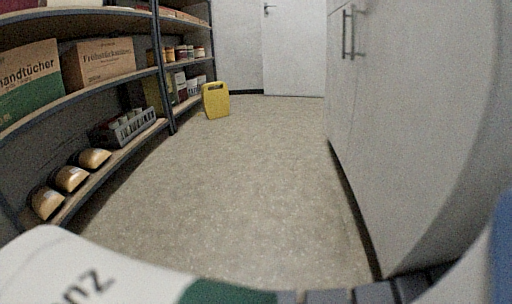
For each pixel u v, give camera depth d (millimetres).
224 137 1228
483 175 156
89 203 673
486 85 103
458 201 184
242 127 1362
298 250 522
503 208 65
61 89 434
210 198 736
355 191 562
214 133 1294
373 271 424
